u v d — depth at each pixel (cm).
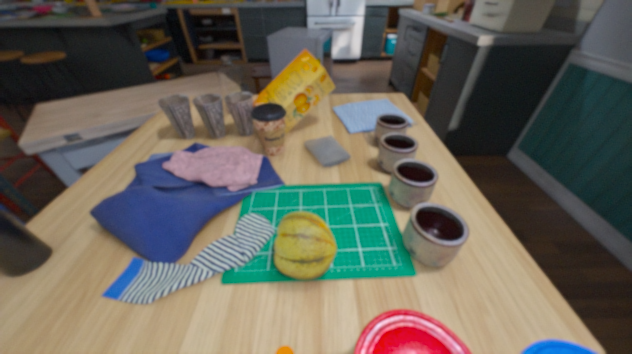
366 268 37.2
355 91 331.8
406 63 277.2
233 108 62.0
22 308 33.3
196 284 35.7
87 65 277.0
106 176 55.6
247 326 31.3
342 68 416.9
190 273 35.5
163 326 31.4
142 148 64.7
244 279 36.0
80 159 104.1
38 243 37.8
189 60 443.1
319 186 51.9
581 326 31.0
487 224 43.9
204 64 441.9
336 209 46.7
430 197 45.1
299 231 31.8
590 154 146.0
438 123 207.8
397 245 40.3
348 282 35.7
